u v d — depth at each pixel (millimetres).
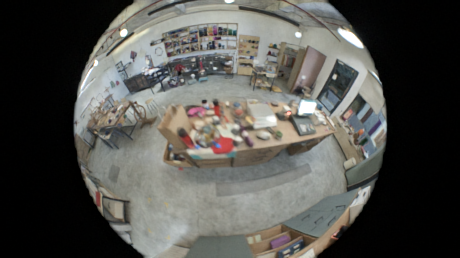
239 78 3876
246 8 677
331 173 1179
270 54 3388
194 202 1046
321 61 2007
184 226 756
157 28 1818
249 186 1252
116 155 1239
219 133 819
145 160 1365
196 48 2941
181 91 3084
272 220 856
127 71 2708
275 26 2375
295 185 1190
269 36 2812
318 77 2547
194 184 1235
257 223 851
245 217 929
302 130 819
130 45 1766
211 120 936
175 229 685
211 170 1412
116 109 1316
